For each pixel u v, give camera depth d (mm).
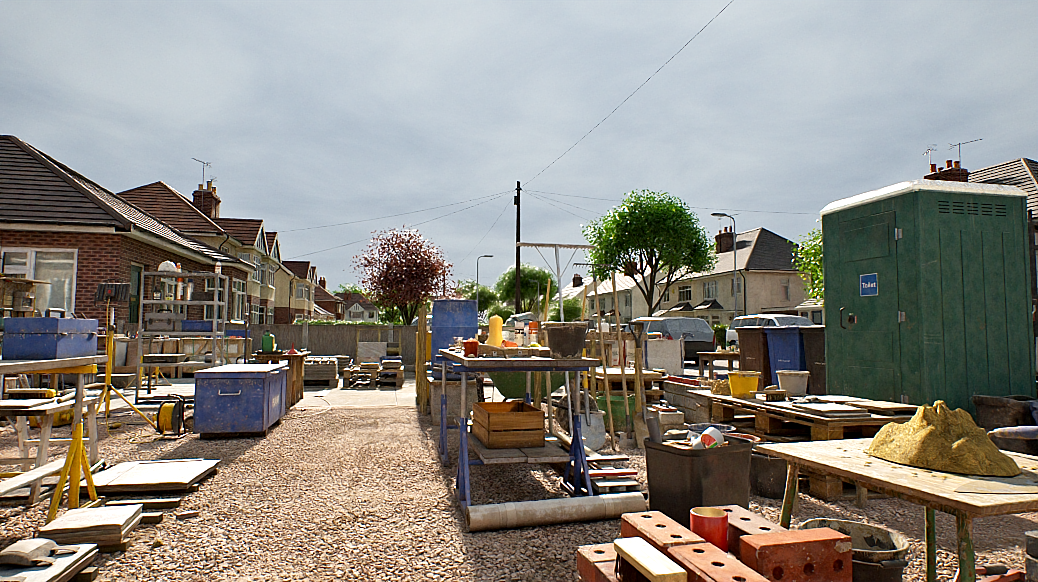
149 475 3436
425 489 3481
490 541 2615
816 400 3810
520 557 2450
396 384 9829
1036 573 1667
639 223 32391
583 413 5280
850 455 1506
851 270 5660
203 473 3557
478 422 3763
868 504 3224
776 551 1113
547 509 2815
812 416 3417
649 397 6819
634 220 32913
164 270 7613
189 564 2353
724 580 1044
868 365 5437
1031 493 1154
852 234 5648
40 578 1959
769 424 3803
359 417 6340
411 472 3867
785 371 4584
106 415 4992
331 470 3927
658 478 2285
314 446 4739
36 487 3091
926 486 1204
